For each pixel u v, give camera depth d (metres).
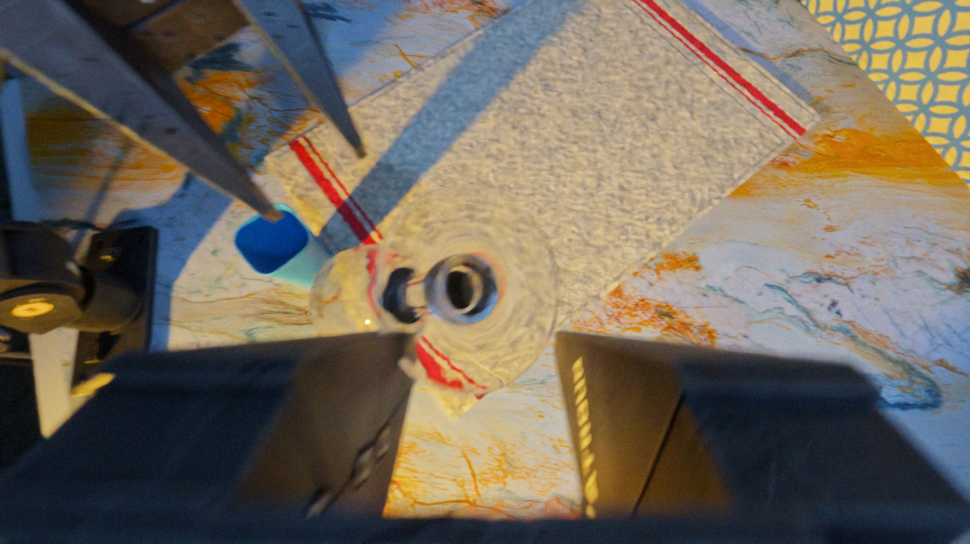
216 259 0.478
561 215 0.493
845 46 0.575
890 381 0.442
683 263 0.481
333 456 0.063
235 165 0.168
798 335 0.456
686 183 0.508
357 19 0.587
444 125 0.530
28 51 0.121
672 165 0.515
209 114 0.537
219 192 0.504
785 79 0.562
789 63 0.570
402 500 0.404
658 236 0.486
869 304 0.468
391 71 0.560
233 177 0.158
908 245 0.490
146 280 0.459
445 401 0.429
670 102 0.544
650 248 0.482
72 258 0.370
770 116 0.538
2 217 1.480
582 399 0.101
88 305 0.394
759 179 0.515
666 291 0.470
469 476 0.411
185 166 0.150
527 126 0.531
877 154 0.527
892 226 0.497
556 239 0.484
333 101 0.163
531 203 0.498
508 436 0.423
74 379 0.426
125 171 0.511
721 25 0.589
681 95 0.547
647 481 0.060
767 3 0.603
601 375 0.085
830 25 0.582
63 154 0.518
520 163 0.514
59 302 0.352
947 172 0.520
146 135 0.141
